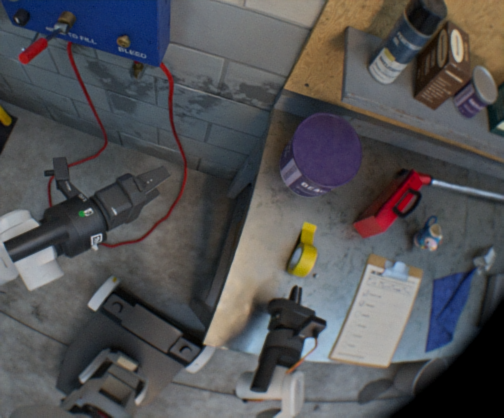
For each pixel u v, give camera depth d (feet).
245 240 2.746
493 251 2.211
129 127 5.340
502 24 1.496
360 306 2.357
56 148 6.209
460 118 1.826
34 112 6.481
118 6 2.511
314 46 2.481
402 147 3.089
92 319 4.765
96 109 5.192
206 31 2.907
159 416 3.859
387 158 3.053
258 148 3.837
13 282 4.990
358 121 3.010
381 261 2.550
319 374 4.108
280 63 2.913
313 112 3.157
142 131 5.296
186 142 5.079
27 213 1.651
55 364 4.300
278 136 3.197
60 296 4.934
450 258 2.456
